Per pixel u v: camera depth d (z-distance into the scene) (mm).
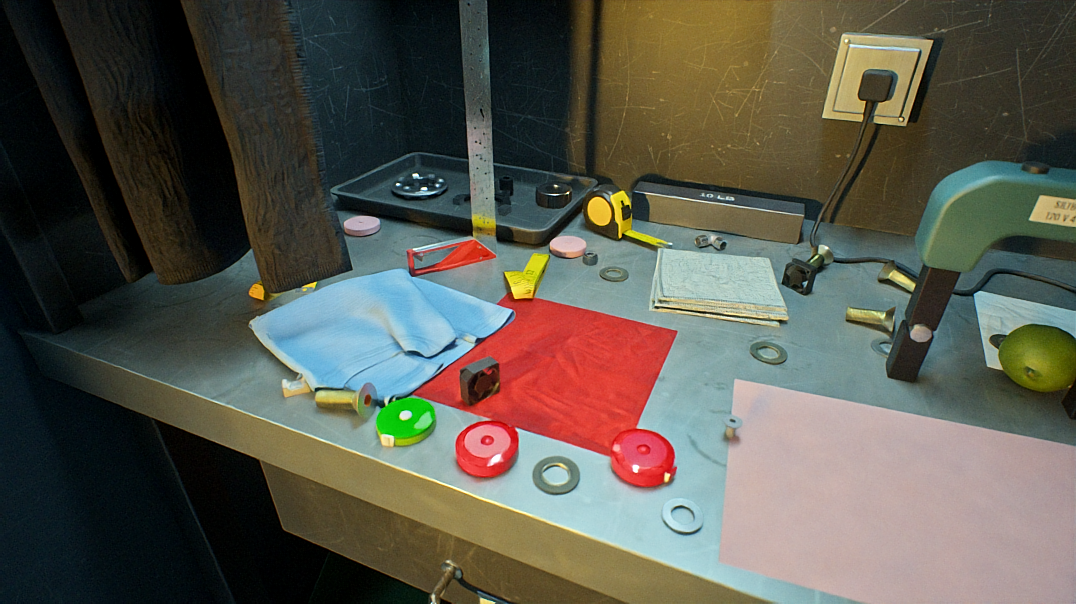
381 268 746
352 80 969
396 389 531
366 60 990
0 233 546
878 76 717
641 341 614
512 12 941
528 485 445
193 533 793
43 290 582
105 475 752
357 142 1012
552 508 426
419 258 727
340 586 1063
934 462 474
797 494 442
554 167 1042
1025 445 493
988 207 460
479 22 637
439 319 607
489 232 765
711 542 404
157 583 859
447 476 451
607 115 961
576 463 465
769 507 431
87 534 746
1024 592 376
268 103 476
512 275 701
